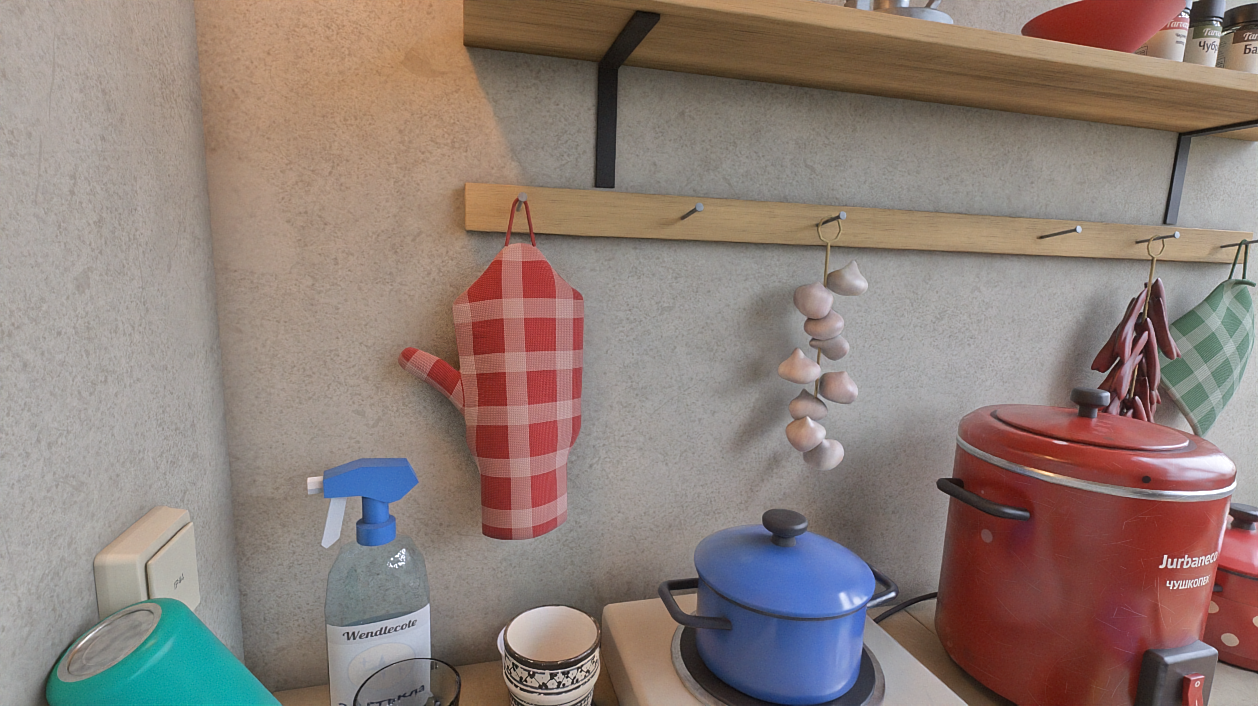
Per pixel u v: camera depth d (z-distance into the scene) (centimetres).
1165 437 57.7
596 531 68.3
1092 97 66.1
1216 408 85.5
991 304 77.6
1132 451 54.9
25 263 30.8
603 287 63.9
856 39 51.5
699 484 70.8
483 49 57.1
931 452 78.9
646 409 67.5
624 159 62.3
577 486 66.8
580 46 55.5
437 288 59.5
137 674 31.4
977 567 62.5
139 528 40.0
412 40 55.4
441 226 58.7
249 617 60.0
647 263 64.7
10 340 29.8
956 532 66.0
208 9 51.1
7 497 29.4
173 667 32.8
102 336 37.3
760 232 65.5
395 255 58.0
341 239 56.6
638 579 70.7
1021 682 59.1
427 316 59.7
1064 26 62.8
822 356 72.3
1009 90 64.6
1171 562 53.2
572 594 68.8
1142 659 54.7
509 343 56.4
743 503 72.7
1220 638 70.9
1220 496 52.9
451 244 59.2
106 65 38.1
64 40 34.1
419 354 57.6
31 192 31.3
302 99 53.9
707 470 70.7
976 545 62.6
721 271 67.1
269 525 59.1
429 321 59.9
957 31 52.2
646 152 62.7
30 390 31.1
